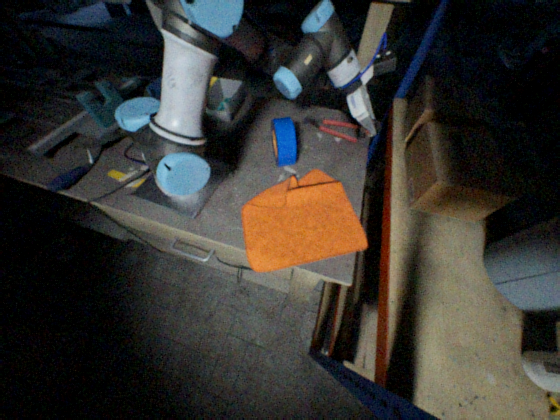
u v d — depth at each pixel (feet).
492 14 8.585
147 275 3.939
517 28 11.618
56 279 3.899
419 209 1.463
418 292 1.170
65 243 3.812
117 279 3.898
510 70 6.414
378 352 1.095
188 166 1.089
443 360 0.996
